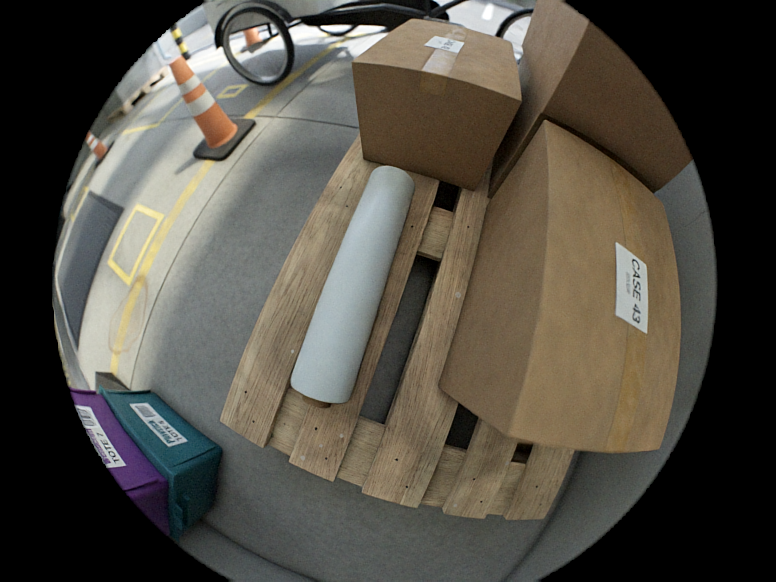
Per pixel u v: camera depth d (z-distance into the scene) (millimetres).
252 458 467
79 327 532
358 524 420
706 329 171
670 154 162
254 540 376
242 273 617
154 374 518
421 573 355
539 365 167
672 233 335
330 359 313
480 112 332
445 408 388
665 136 146
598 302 182
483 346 273
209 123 661
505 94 282
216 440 475
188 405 499
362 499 445
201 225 670
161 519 176
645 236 209
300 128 800
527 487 330
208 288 603
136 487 153
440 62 308
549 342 172
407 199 424
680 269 299
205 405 503
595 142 266
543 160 251
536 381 163
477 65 313
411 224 499
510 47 373
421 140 440
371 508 437
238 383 397
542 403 157
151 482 201
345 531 411
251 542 372
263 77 899
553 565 211
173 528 196
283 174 725
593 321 177
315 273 465
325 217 504
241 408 382
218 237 654
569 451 346
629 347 167
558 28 171
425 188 529
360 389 399
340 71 952
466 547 385
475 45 355
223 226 666
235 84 983
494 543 381
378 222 379
